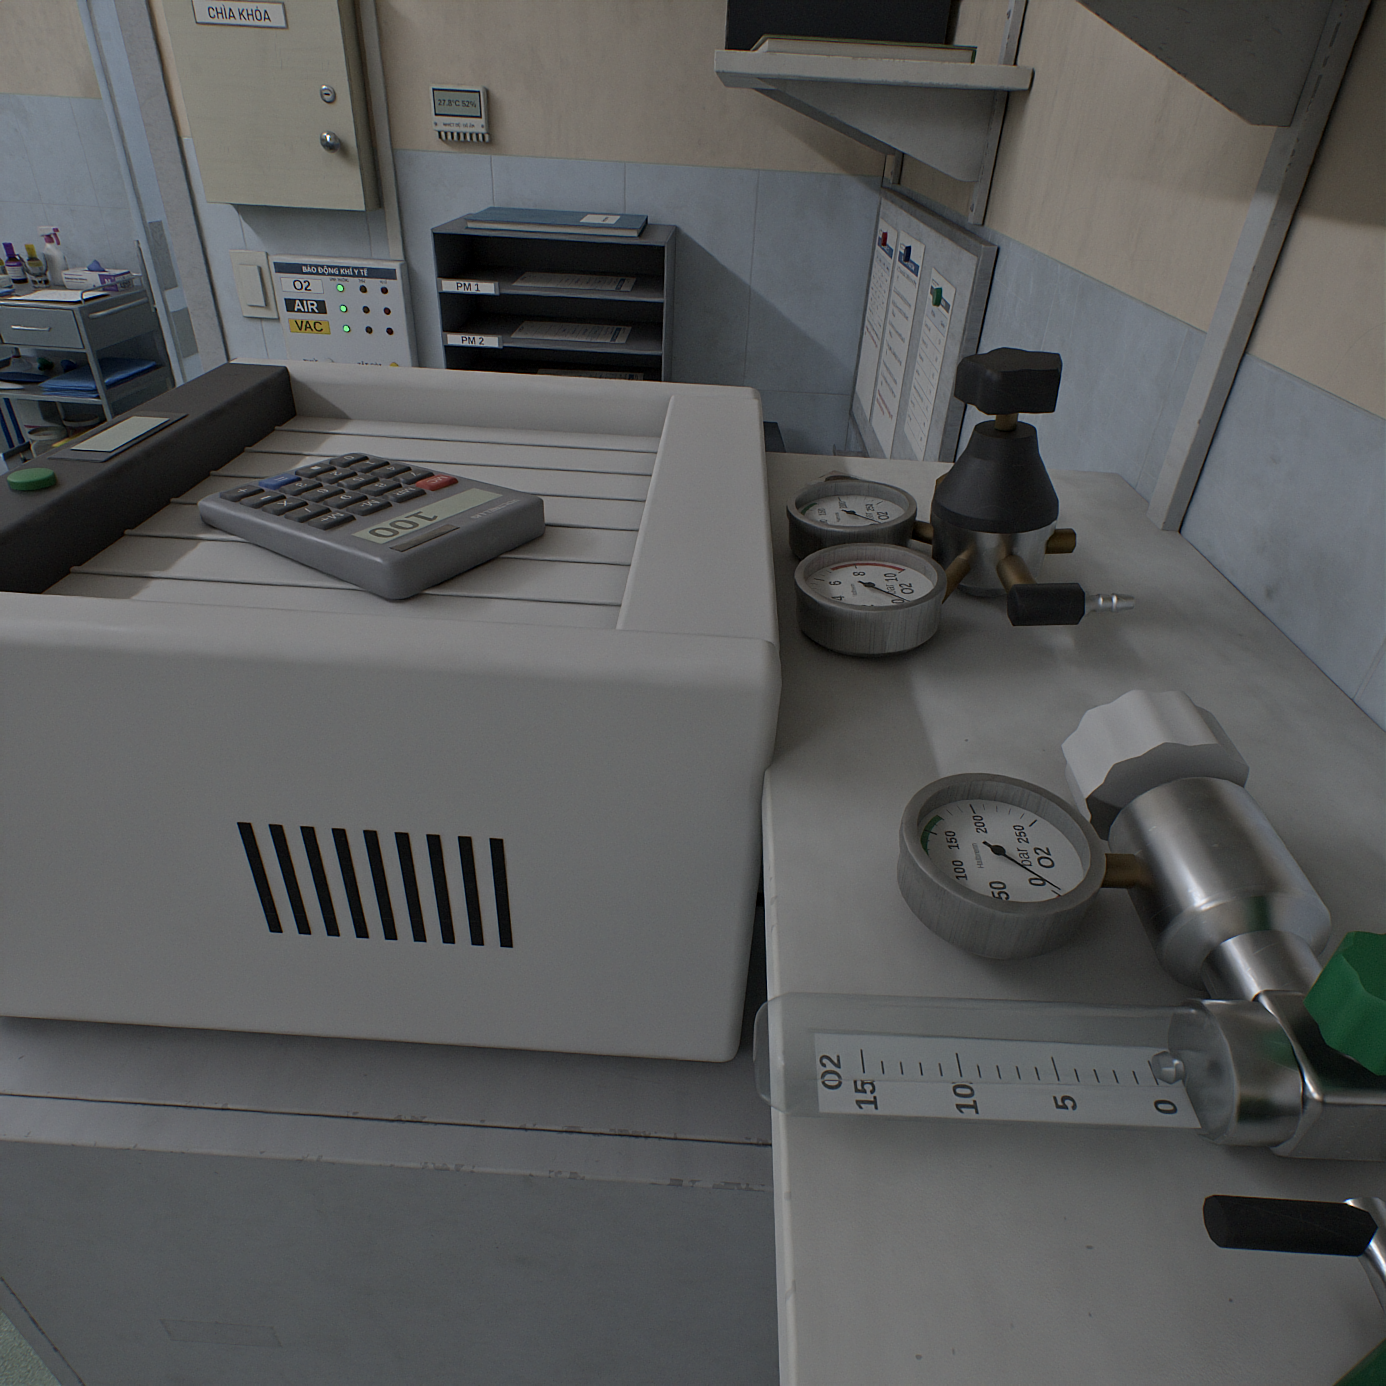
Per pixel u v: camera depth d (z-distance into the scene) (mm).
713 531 400
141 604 317
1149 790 258
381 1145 383
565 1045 409
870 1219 191
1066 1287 182
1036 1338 174
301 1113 394
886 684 371
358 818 339
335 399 594
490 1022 402
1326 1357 174
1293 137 426
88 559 409
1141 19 409
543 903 360
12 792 339
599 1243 405
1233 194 498
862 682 372
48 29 3591
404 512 427
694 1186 376
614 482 524
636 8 1555
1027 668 387
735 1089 412
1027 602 379
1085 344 687
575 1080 413
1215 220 515
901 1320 175
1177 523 526
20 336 3696
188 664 304
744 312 1813
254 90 1573
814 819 298
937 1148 205
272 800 336
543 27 1575
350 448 552
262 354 1896
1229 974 219
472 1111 398
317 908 366
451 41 1591
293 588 396
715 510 421
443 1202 391
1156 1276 184
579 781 325
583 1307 439
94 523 411
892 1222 191
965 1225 191
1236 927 223
